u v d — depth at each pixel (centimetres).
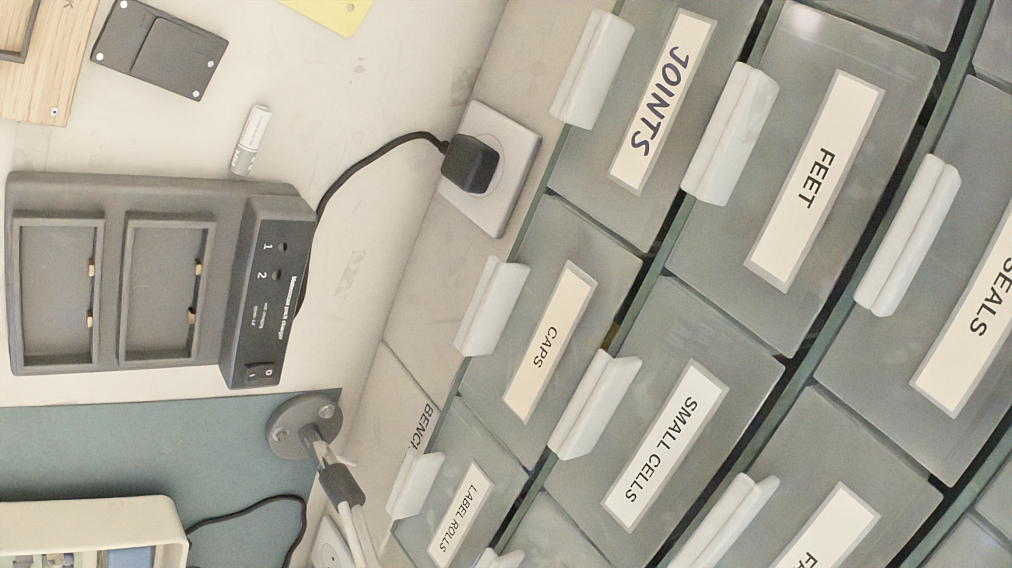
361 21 41.4
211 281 42.3
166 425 49.6
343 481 52.6
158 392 47.6
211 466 55.2
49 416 41.8
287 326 44.4
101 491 48.5
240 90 39.1
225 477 57.1
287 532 67.5
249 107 40.1
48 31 27.9
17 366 35.5
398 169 50.5
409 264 56.0
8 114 28.7
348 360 58.9
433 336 53.3
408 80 46.4
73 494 46.7
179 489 54.2
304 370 56.2
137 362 40.2
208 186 38.9
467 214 48.8
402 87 46.4
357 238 51.9
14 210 30.5
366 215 51.1
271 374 45.4
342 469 53.8
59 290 35.2
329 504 67.7
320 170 46.3
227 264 42.4
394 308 57.7
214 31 35.7
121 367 41.0
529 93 45.1
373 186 50.0
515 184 45.0
